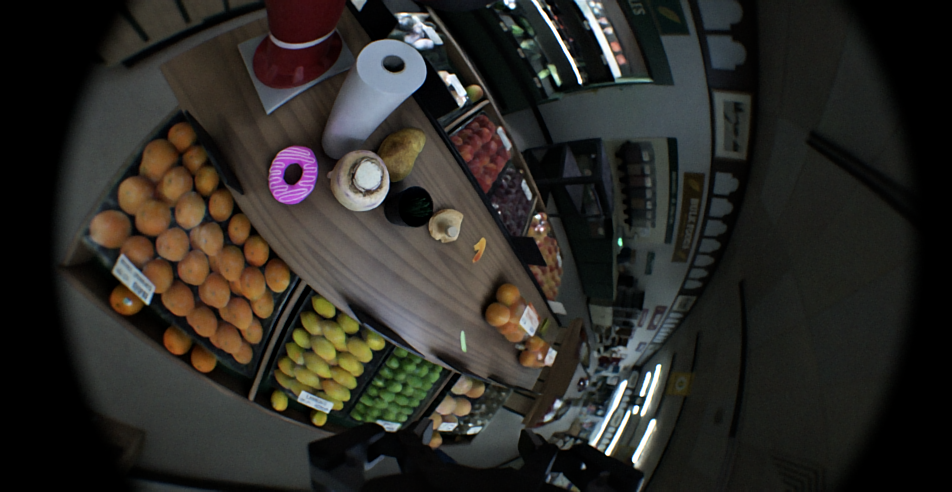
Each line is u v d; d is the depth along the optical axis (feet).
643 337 22.096
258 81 0.349
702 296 10.592
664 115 5.527
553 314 3.490
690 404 5.474
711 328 7.214
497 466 8.821
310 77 0.633
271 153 0.625
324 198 0.970
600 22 3.644
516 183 3.034
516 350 2.679
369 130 0.772
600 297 15.595
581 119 8.273
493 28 4.231
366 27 0.778
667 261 11.431
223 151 0.325
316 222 0.941
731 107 2.511
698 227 8.029
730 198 5.211
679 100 4.447
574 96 7.488
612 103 6.749
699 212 7.389
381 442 0.201
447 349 1.752
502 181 3.039
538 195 3.914
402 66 0.525
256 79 0.330
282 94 0.537
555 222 11.074
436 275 1.661
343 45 0.723
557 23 3.835
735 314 4.505
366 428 0.205
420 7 3.518
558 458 0.207
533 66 5.276
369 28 0.799
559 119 8.873
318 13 0.246
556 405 6.266
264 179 0.621
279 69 0.410
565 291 12.992
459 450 6.011
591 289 15.337
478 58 5.478
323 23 0.332
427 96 1.312
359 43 0.834
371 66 0.425
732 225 5.846
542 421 5.827
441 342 1.701
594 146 8.351
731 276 5.830
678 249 10.086
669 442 4.632
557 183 6.118
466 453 6.362
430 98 1.320
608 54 4.795
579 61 5.196
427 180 1.551
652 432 8.716
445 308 1.736
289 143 0.712
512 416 9.304
